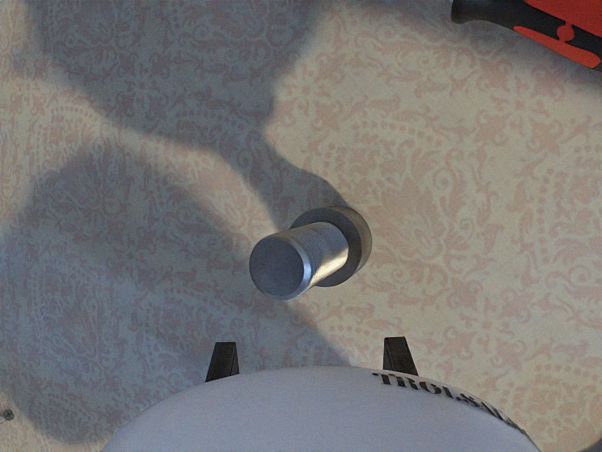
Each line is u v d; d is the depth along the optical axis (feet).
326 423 0.174
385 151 0.609
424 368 0.619
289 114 0.648
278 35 0.642
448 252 0.594
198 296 0.727
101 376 0.818
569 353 0.553
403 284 0.618
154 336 0.765
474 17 0.509
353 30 0.607
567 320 0.551
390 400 0.190
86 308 0.812
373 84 0.605
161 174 0.729
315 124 0.637
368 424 0.174
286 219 0.665
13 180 0.850
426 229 0.601
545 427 0.570
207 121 0.692
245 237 0.689
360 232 0.572
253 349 0.704
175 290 0.741
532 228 0.557
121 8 0.728
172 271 0.739
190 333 0.739
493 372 0.588
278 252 0.441
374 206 0.621
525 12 0.469
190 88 0.697
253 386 0.202
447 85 0.574
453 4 0.494
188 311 0.736
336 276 0.579
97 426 0.837
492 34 0.549
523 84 0.543
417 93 0.588
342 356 0.657
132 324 0.779
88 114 0.770
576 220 0.538
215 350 0.307
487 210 0.573
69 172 0.796
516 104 0.548
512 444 0.185
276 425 0.175
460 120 0.573
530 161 0.550
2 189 0.864
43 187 0.822
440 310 0.605
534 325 0.566
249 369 0.709
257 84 0.660
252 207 0.681
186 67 0.696
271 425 0.175
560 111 0.532
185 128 0.706
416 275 0.611
